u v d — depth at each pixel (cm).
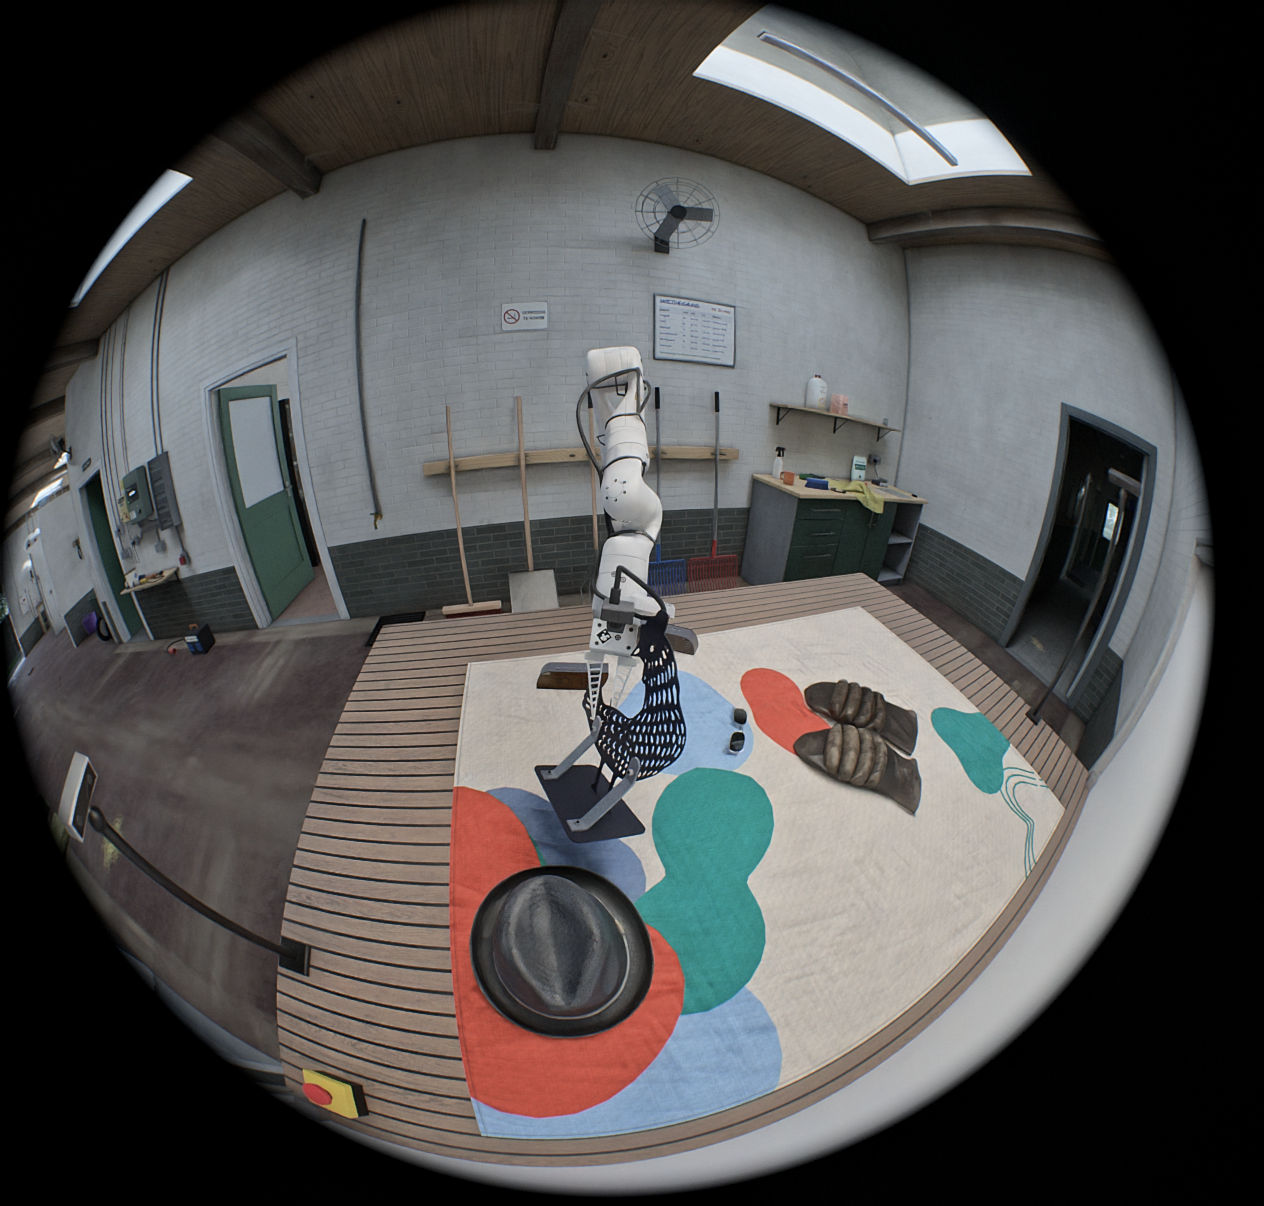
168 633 197.6
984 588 215.6
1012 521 178.1
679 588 293.9
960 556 240.4
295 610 260.0
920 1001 13.6
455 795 56.4
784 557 248.3
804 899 37.5
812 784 56.5
